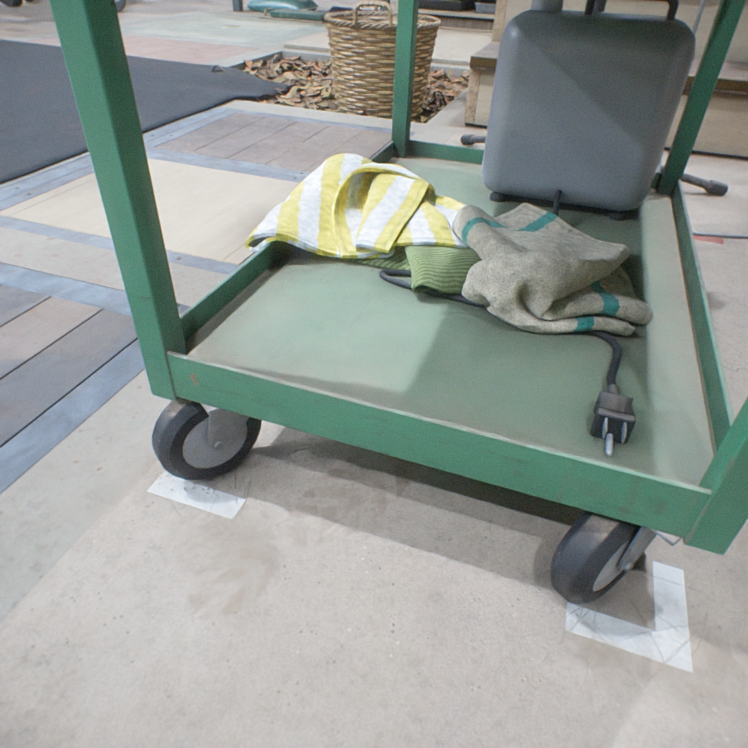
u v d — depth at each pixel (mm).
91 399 635
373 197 680
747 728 389
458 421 432
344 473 560
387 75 1659
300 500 531
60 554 478
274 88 2011
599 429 416
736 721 393
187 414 487
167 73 2036
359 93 1706
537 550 497
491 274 511
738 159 1449
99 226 1000
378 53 1617
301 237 619
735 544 509
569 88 682
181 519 510
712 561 494
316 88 2035
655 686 409
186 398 470
